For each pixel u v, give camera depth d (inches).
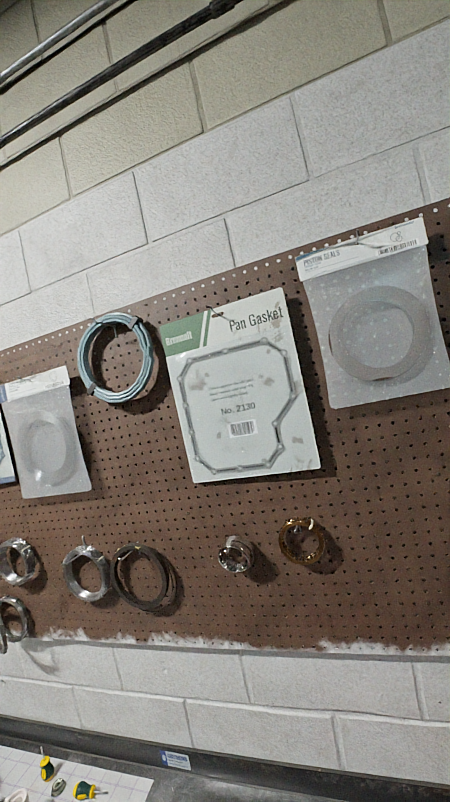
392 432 24.97
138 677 35.73
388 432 25.06
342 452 26.21
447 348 23.43
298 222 27.05
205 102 28.65
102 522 34.00
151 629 33.19
